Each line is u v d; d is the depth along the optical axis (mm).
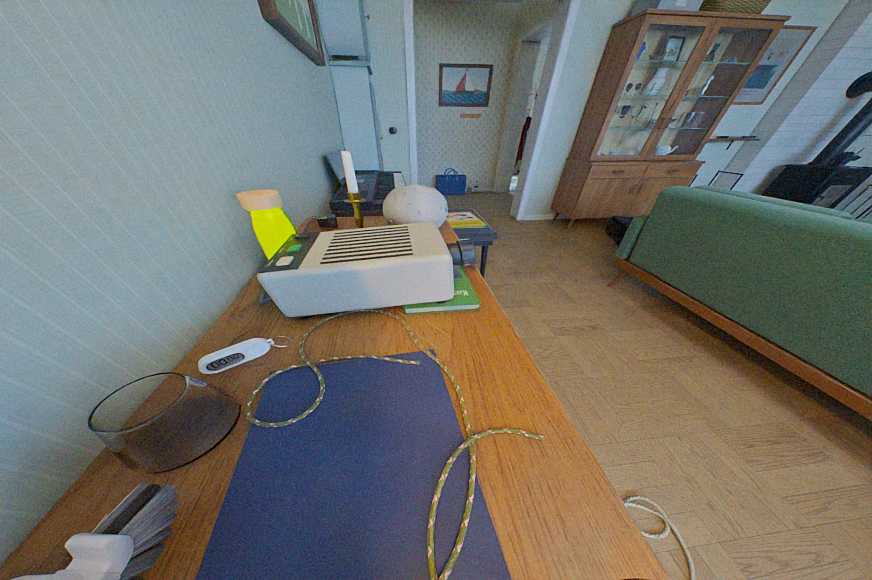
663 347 1269
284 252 393
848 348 794
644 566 183
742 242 991
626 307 1548
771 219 897
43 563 184
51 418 234
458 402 292
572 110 2283
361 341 374
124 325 302
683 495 760
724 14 1708
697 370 1150
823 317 830
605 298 1628
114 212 302
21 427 216
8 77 227
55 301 244
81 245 268
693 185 2920
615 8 1873
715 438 900
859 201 2590
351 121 1753
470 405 289
